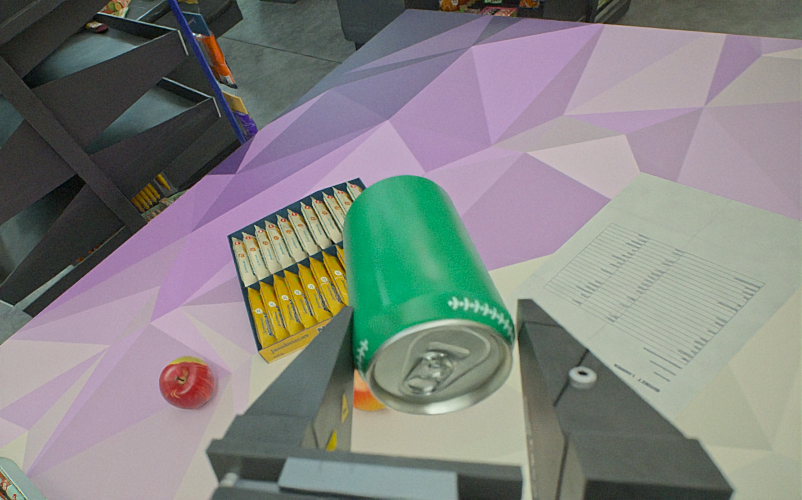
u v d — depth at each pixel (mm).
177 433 591
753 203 487
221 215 834
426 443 469
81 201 930
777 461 362
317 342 159
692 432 392
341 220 653
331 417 139
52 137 804
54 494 607
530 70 749
